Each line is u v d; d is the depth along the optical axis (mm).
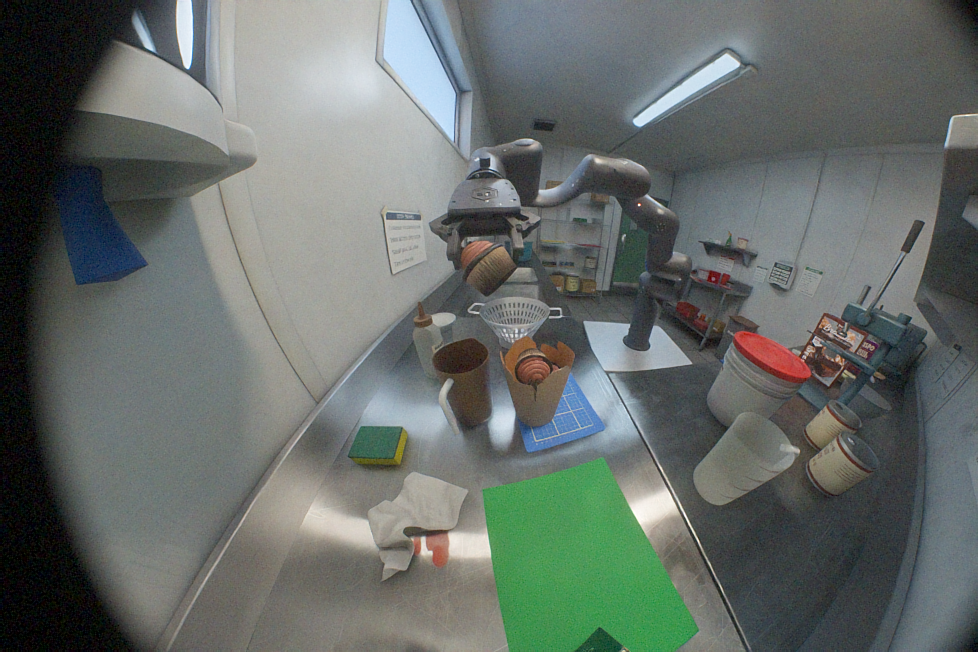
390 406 390
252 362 141
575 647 98
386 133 364
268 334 169
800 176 1119
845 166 689
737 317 2021
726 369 400
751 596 107
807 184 1078
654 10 401
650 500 264
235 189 89
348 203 311
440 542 191
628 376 559
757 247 1832
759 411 320
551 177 2873
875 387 431
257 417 137
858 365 289
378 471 259
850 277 885
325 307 288
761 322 1881
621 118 1633
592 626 117
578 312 3230
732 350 390
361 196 346
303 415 218
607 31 598
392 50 311
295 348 216
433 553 176
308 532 136
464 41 605
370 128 302
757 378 313
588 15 504
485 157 252
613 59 825
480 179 261
